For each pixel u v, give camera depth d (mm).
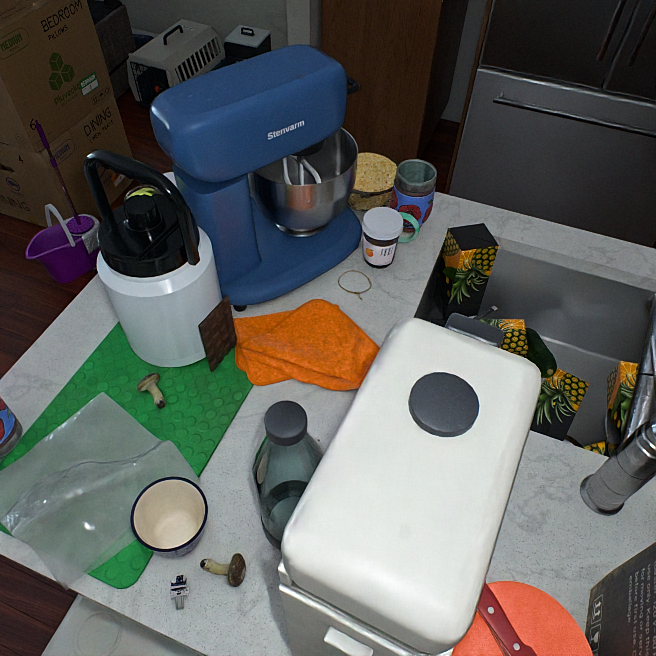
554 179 2179
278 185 920
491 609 620
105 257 760
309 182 1111
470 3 2567
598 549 752
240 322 962
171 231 776
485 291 1248
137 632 1110
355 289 1032
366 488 366
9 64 1860
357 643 407
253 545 747
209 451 824
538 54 1872
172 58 2823
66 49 2048
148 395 880
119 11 2935
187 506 745
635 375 1007
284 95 806
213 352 881
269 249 1041
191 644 674
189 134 757
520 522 772
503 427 396
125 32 3022
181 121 752
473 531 351
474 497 364
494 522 359
